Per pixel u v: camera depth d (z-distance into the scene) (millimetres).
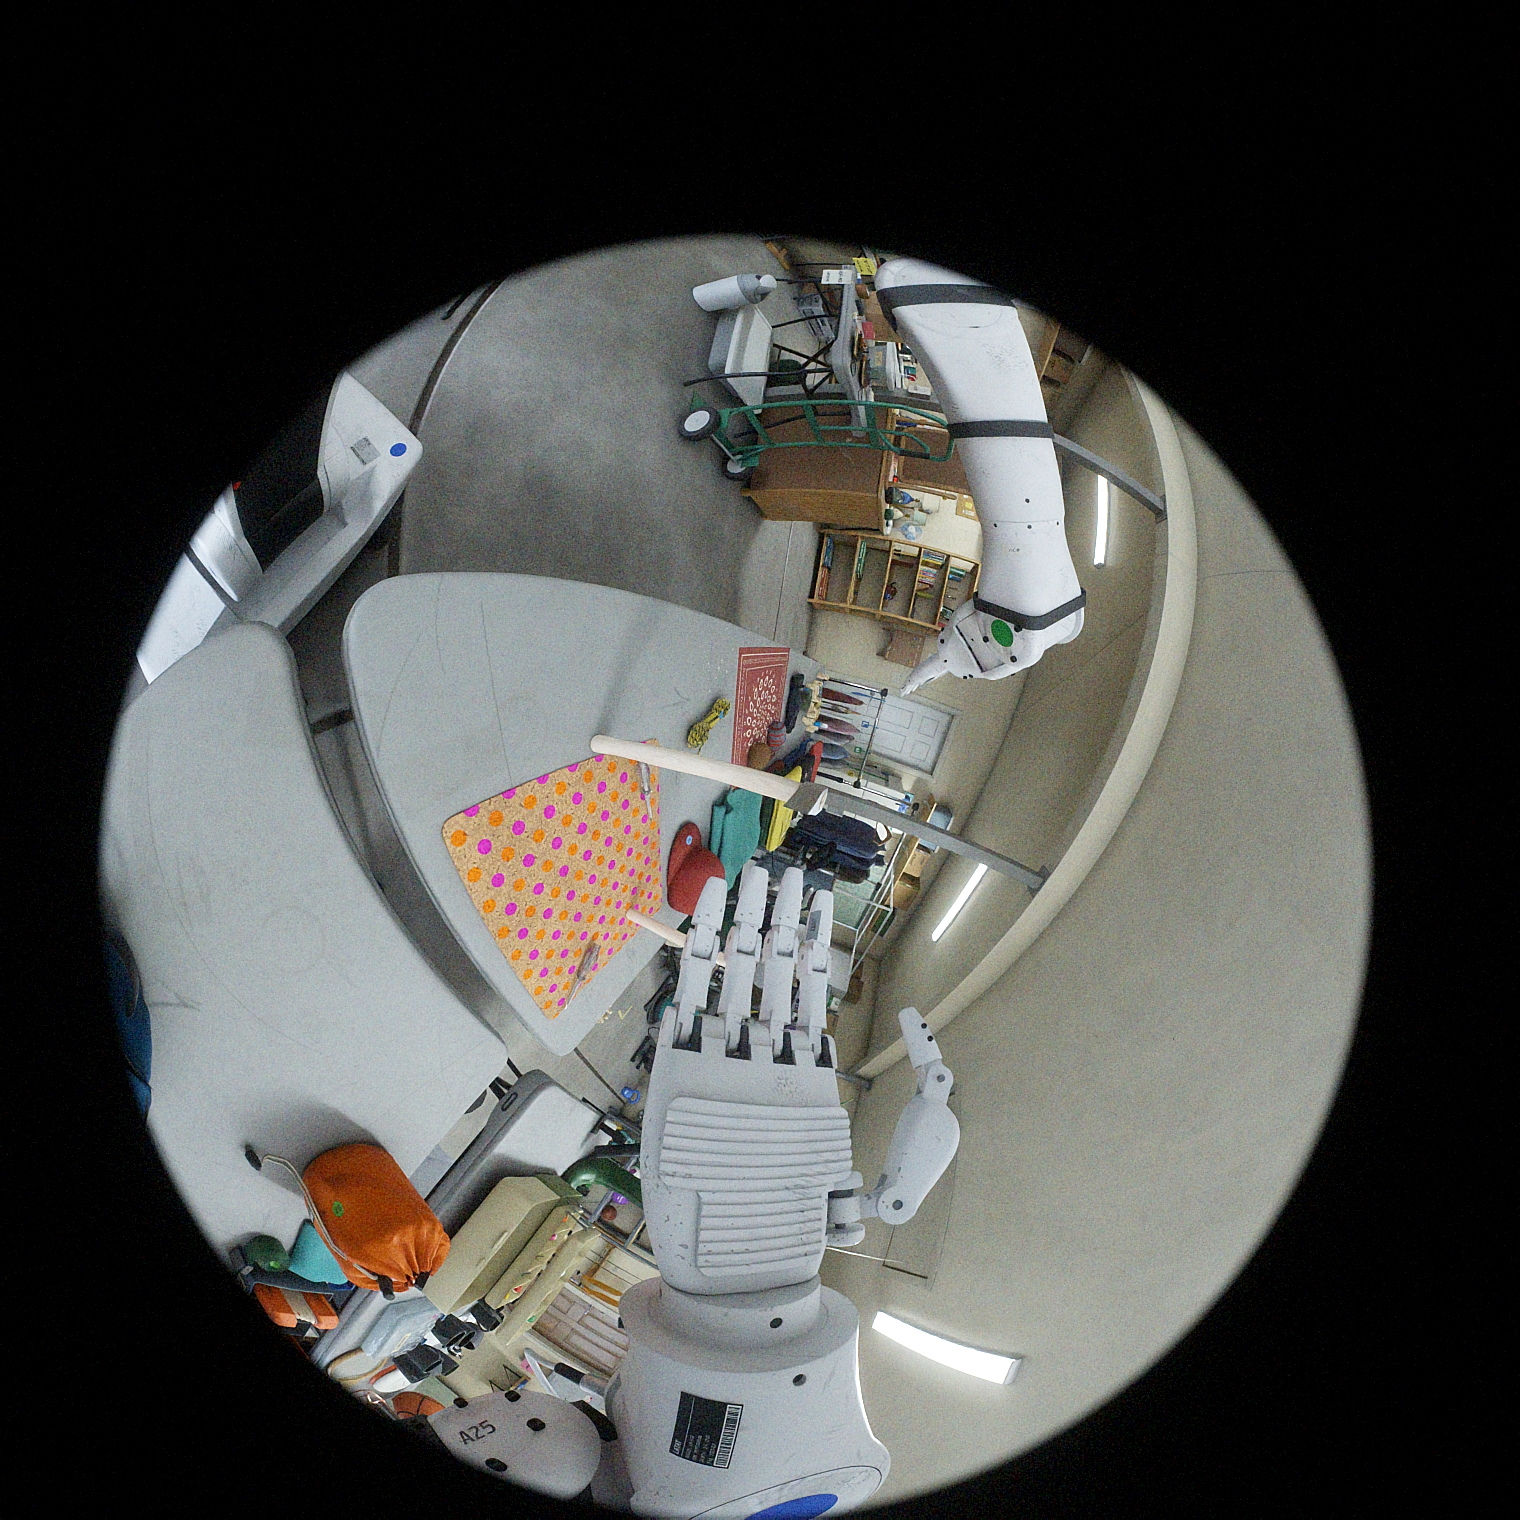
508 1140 378
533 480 344
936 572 2054
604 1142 849
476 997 959
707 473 773
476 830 244
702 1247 50
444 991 246
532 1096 445
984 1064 1546
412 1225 86
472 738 207
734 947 133
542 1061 1459
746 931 139
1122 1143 356
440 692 161
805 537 1916
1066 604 113
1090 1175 403
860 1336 578
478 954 286
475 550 380
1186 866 472
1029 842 1922
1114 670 884
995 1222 665
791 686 965
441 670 153
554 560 593
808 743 1441
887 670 2973
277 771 59
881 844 1991
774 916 150
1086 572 842
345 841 127
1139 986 626
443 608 126
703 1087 88
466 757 209
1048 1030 1124
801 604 2526
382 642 98
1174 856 548
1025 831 2015
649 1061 2785
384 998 175
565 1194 463
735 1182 67
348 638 73
